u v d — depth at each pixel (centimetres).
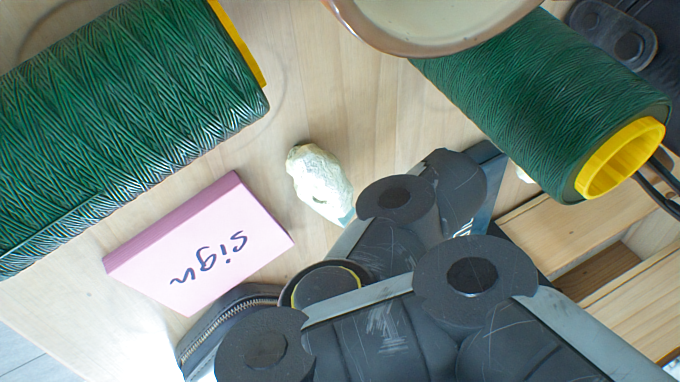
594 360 8.4
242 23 20.8
